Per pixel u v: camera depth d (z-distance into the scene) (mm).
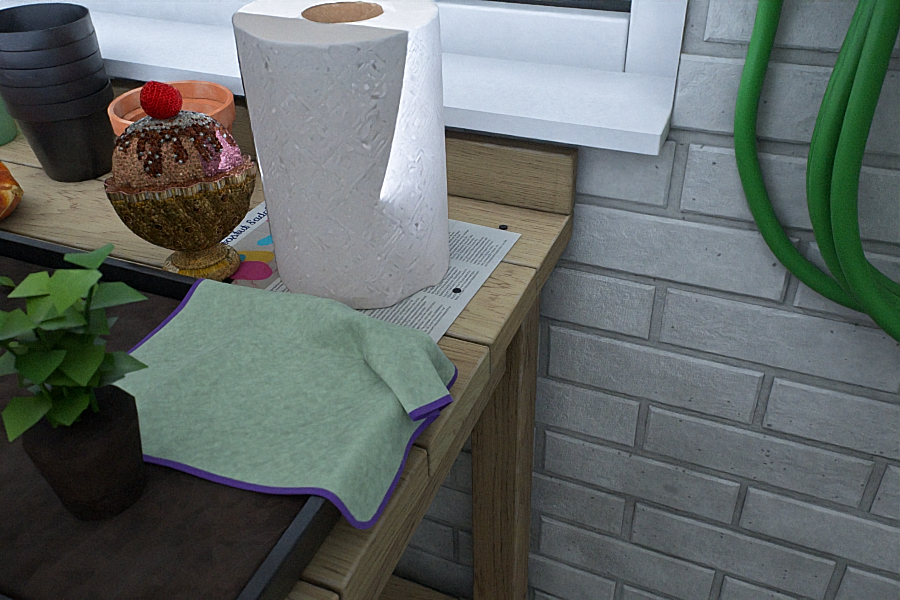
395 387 470
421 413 466
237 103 844
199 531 409
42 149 811
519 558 979
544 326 870
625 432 899
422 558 1181
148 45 871
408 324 620
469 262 691
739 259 735
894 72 611
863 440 784
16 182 767
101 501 409
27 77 758
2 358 379
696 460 881
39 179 844
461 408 562
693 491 904
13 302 582
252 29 545
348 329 513
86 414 401
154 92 591
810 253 707
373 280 618
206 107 797
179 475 441
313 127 549
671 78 731
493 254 700
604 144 683
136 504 425
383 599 1114
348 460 430
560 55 761
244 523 413
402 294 640
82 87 784
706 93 668
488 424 857
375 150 562
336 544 454
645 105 698
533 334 812
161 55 849
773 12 600
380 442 448
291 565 412
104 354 371
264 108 565
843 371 756
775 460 839
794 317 746
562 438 942
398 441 464
